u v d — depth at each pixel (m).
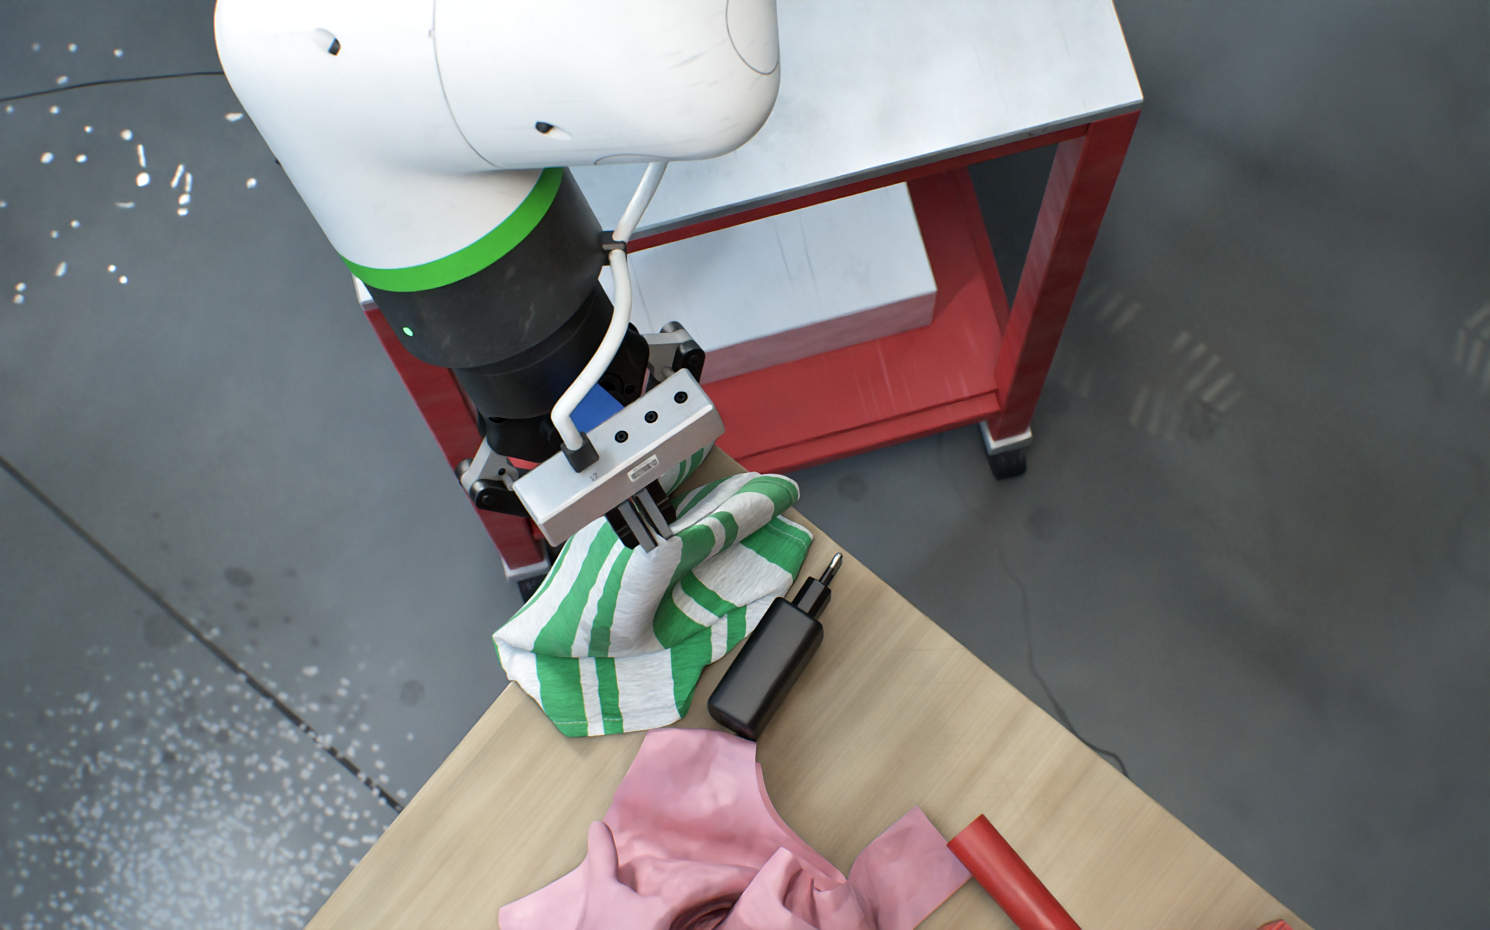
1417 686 2.413
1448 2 2.535
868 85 1.552
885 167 1.544
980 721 1.508
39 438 2.461
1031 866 1.492
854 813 1.498
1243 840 2.389
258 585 2.436
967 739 1.506
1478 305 2.479
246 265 2.491
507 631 1.523
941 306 2.253
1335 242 2.491
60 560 2.440
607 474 1.241
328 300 2.485
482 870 1.493
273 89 1.132
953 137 1.546
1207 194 2.499
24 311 2.485
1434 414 2.460
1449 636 2.421
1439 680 2.414
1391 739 2.404
